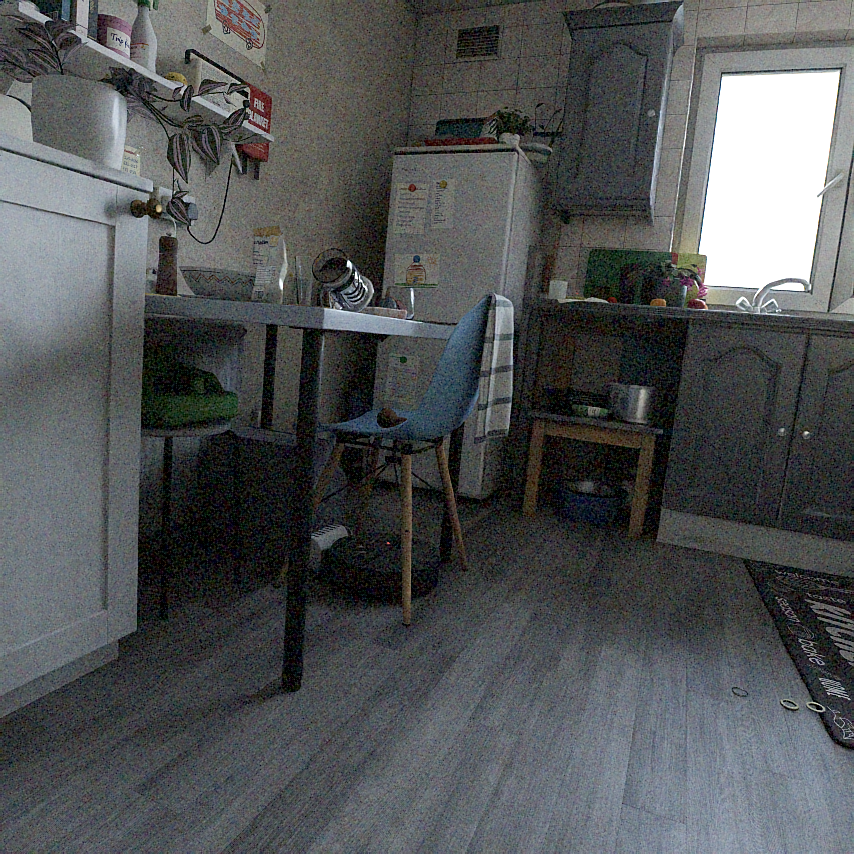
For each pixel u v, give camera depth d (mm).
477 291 2515
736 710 1253
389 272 2662
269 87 2196
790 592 1944
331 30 2486
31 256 919
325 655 1330
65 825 813
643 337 2885
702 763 1075
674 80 2720
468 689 1251
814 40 2570
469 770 1009
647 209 2517
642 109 2494
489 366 1509
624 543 2328
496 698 1227
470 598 1701
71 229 974
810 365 2103
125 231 1060
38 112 968
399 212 2615
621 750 1095
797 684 1377
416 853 831
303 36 2327
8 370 912
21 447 948
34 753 941
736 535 2274
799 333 2110
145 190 1083
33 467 971
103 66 1456
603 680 1331
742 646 1548
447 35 3107
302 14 2301
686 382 2268
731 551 2286
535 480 2545
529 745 1088
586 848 865
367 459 2841
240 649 1319
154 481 1836
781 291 2710
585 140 2594
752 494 2220
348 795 928
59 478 1017
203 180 1973
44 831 798
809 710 1272
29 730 991
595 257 2908
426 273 2593
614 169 2560
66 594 1059
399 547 1801
